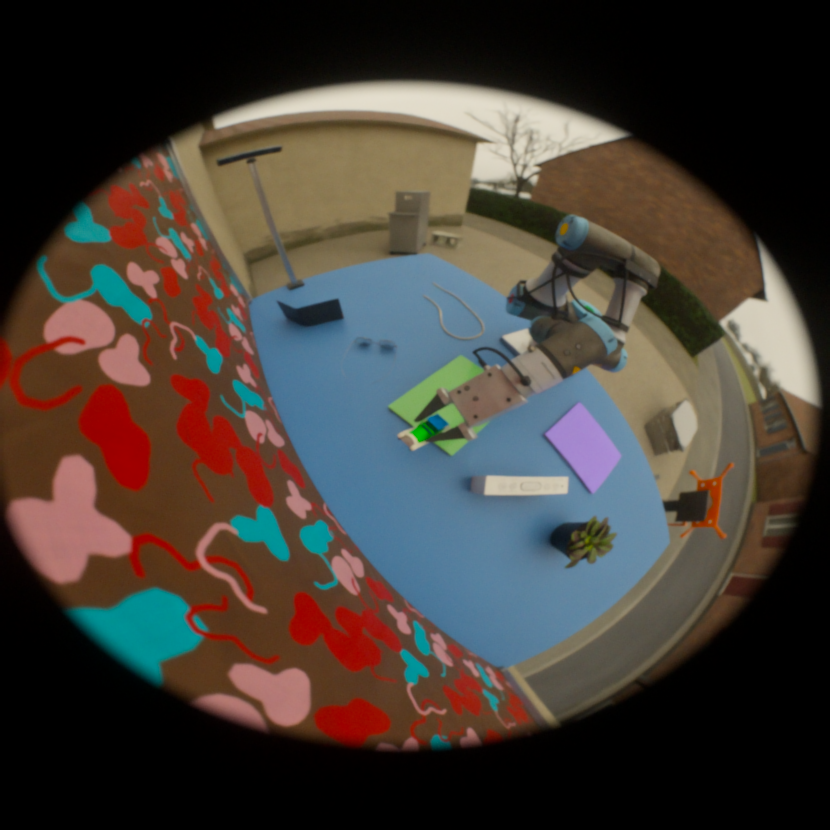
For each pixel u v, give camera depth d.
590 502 0.385
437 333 0.549
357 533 0.369
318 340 0.536
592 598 0.258
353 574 0.251
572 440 0.435
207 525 0.107
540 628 0.235
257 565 0.120
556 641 0.190
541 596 0.291
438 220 2.689
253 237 1.751
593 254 0.146
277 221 1.665
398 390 0.482
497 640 0.231
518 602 0.290
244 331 0.467
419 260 0.726
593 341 0.184
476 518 0.383
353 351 0.521
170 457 0.111
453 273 0.686
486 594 0.308
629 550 0.311
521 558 0.343
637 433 1.282
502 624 0.260
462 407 0.299
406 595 0.313
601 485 0.400
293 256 2.214
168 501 0.086
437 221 2.714
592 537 0.264
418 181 1.564
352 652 0.082
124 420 0.074
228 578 0.082
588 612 0.232
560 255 0.200
